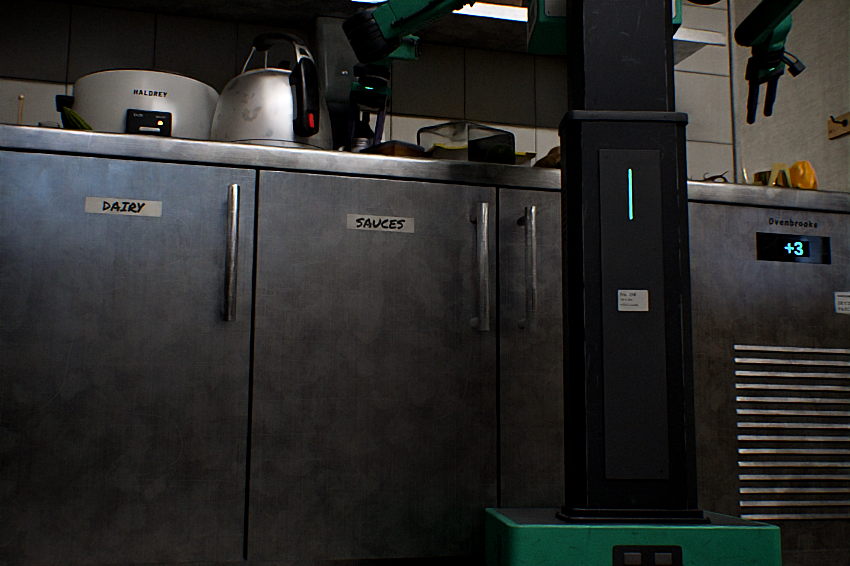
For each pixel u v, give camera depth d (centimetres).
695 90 315.0
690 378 171.0
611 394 168.7
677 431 168.2
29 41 265.1
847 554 238.3
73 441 188.2
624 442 167.6
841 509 228.7
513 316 214.1
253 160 203.8
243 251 201.3
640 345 170.0
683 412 168.7
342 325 204.4
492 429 209.4
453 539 204.0
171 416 193.3
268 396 198.6
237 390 197.2
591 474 166.9
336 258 206.0
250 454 196.2
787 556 234.2
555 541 159.5
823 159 469.4
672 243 172.9
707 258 228.0
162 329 195.2
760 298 231.1
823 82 472.3
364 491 200.8
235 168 203.3
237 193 196.6
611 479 166.8
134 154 197.9
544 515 180.7
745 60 531.0
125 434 190.7
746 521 170.2
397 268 209.0
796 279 234.2
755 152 518.7
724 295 228.8
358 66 230.4
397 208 210.8
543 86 301.6
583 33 179.7
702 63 317.0
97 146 196.3
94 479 188.2
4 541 182.8
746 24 234.3
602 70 178.7
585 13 180.2
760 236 233.3
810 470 228.1
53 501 185.9
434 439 205.9
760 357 228.9
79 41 268.4
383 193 210.5
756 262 232.1
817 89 476.0
